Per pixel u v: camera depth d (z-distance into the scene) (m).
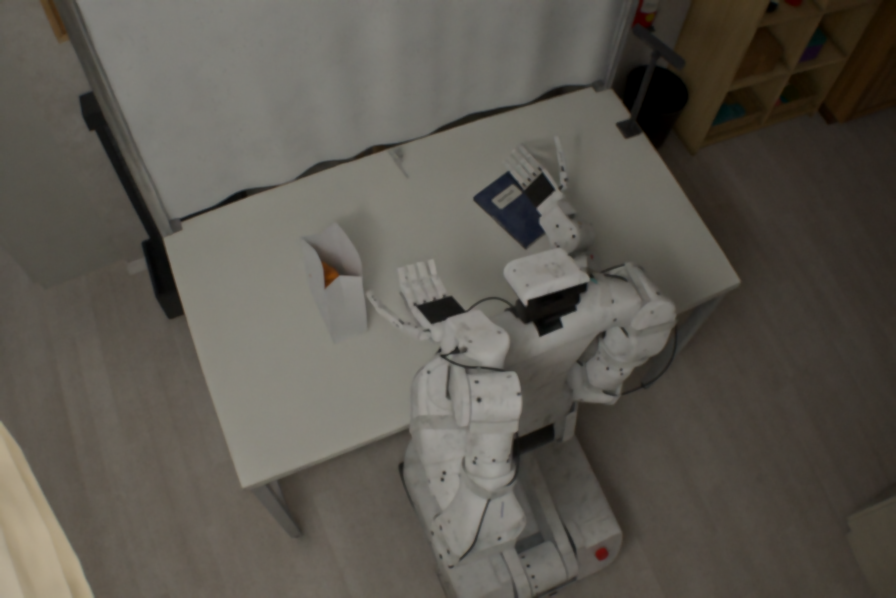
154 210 1.887
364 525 2.474
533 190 1.830
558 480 2.161
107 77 1.498
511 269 1.327
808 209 3.040
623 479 2.540
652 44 1.840
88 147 2.222
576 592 2.374
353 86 1.873
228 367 1.836
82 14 1.331
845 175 3.131
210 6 1.459
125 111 1.605
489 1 1.780
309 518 2.482
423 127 2.105
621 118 2.184
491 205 2.019
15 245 2.542
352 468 2.558
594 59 2.139
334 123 1.959
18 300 2.825
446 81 1.996
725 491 2.514
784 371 2.711
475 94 2.107
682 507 2.493
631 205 2.048
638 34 1.859
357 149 2.095
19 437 2.581
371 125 2.046
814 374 2.705
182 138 1.771
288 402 1.799
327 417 1.784
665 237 2.005
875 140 3.235
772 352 2.746
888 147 3.220
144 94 1.594
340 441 1.760
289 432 1.768
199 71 1.624
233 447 1.750
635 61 2.981
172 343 2.751
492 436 1.163
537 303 1.325
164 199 1.929
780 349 2.751
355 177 2.078
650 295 1.426
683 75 2.971
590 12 1.958
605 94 2.225
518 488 2.234
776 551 2.414
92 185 2.376
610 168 2.102
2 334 2.760
